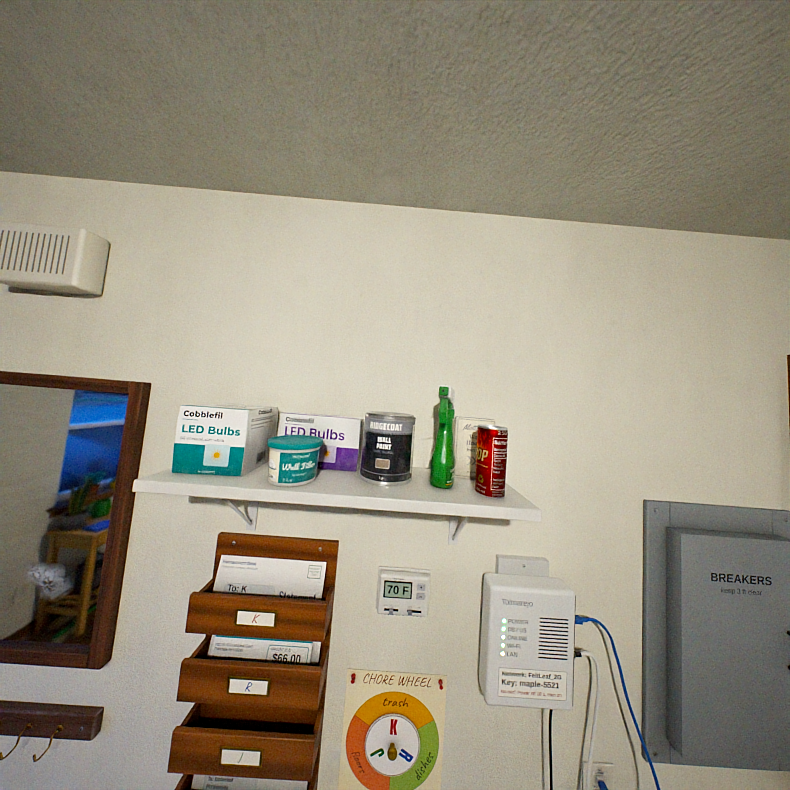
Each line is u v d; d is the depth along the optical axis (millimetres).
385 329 583
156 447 557
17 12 327
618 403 580
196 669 460
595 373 584
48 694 519
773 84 338
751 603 514
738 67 325
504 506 378
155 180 585
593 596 550
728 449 577
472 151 460
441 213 605
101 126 468
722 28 294
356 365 576
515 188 531
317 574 525
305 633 468
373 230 600
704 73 333
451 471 436
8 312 572
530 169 486
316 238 596
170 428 560
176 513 548
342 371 575
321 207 601
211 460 410
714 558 519
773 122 380
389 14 303
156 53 357
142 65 372
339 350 578
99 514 533
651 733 521
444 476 430
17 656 503
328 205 602
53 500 534
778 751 495
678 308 598
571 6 287
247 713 511
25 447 540
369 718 523
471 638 540
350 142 461
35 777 508
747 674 504
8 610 517
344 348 579
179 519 547
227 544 533
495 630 483
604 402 580
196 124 451
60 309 574
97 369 566
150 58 363
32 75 395
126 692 521
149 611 533
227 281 585
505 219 607
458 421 513
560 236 606
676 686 510
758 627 511
